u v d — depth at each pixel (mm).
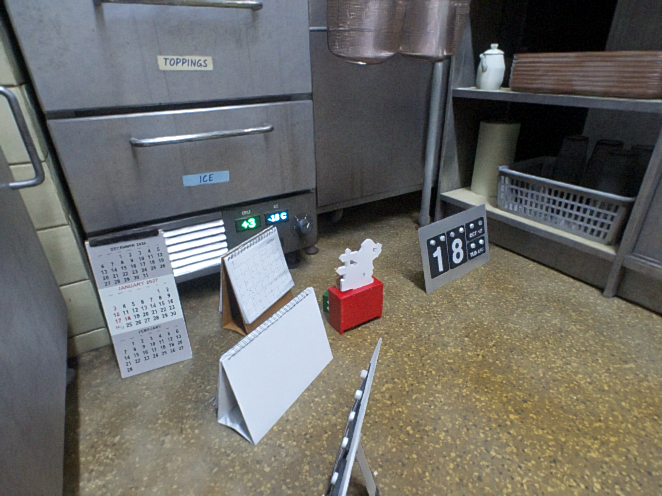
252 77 675
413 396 582
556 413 548
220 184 718
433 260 828
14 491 254
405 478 469
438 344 685
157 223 700
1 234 384
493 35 1006
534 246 943
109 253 598
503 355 656
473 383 602
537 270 912
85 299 652
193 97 638
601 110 926
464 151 1117
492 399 573
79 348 678
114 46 558
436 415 550
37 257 502
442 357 655
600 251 785
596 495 446
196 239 756
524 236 960
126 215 653
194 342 705
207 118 662
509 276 890
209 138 637
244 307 688
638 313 753
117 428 542
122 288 613
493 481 463
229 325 742
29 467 288
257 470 482
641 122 865
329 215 1068
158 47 587
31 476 287
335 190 970
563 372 618
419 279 887
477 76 943
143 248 616
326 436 523
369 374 453
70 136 572
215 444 516
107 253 597
